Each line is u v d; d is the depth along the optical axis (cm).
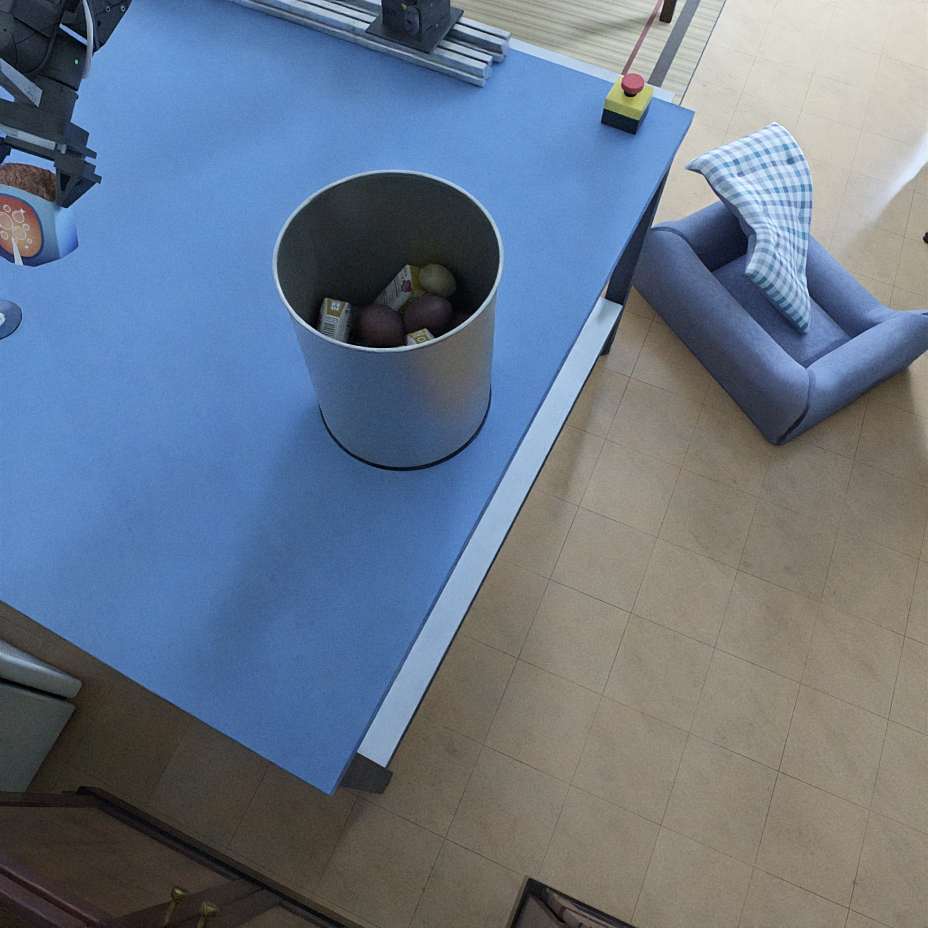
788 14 266.1
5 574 100.1
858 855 153.6
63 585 99.5
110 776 160.1
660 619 174.6
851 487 188.5
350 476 106.2
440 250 100.0
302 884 151.6
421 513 103.8
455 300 107.8
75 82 79.2
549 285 120.1
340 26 142.6
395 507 104.2
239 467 106.7
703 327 193.1
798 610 175.4
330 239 95.2
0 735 138.8
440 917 149.2
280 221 125.7
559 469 190.6
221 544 101.9
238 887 133.9
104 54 143.8
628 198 127.9
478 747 162.8
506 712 165.9
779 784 159.5
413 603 98.6
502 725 164.8
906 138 240.1
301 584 99.6
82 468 106.7
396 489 105.3
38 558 101.0
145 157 132.0
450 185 88.4
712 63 254.6
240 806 157.8
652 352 205.2
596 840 155.1
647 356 204.7
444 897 150.7
